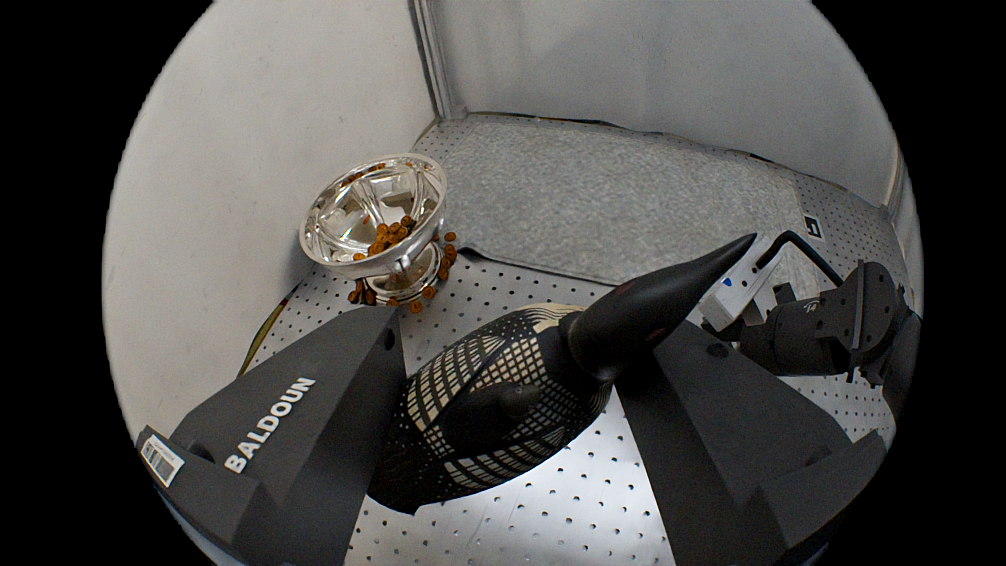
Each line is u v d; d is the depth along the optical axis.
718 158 0.656
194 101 0.285
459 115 0.828
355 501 0.064
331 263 0.390
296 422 0.056
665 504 0.063
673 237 0.537
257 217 0.456
